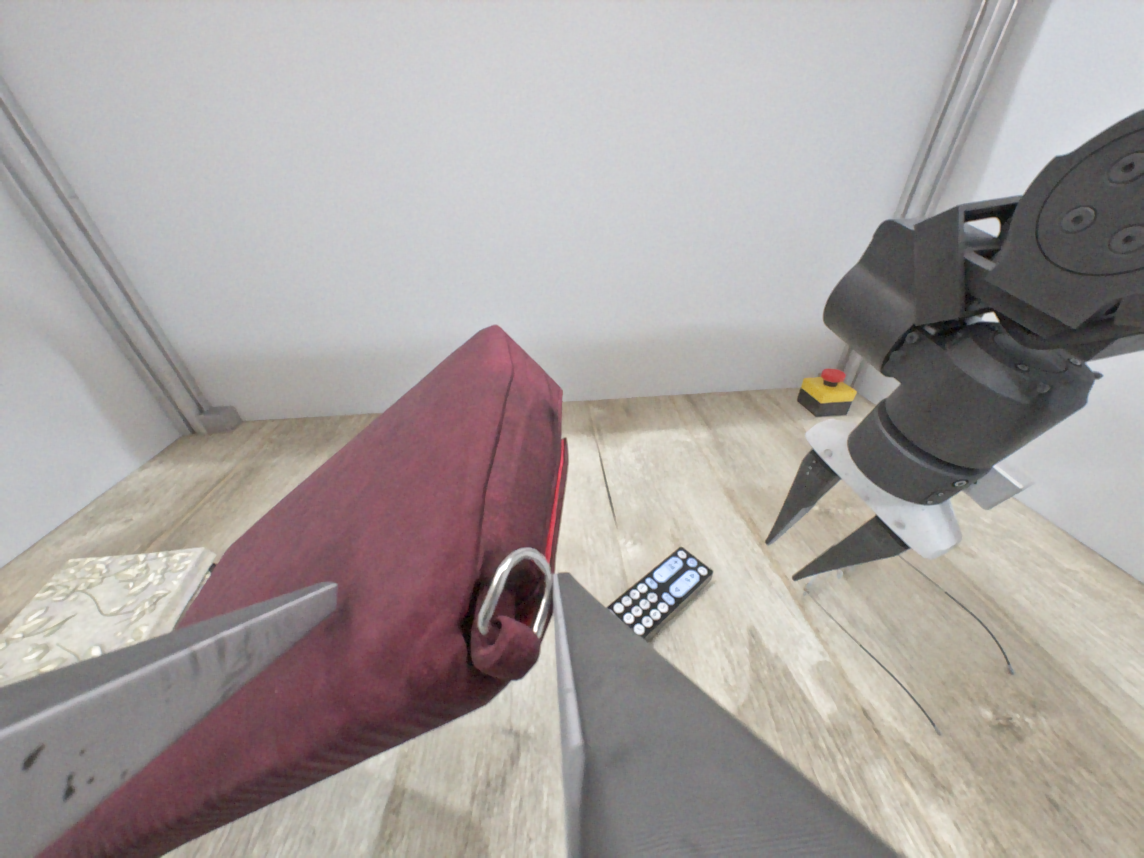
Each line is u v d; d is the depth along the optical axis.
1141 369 0.432
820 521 0.522
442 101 0.520
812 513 0.534
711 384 0.822
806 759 0.308
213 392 0.696
